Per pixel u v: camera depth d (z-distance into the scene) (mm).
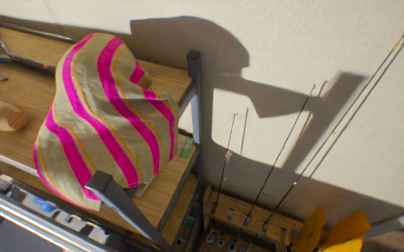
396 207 792
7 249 1134
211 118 790
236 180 1114
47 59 662
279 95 597
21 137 468
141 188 760
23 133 475
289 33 462
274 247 1786
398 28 387
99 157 433
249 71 573
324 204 970
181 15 522
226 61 576
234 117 674
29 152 443
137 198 739
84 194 384
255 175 999
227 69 595
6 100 544
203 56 591
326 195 906
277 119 671
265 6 439
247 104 669
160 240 708
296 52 488
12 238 1168
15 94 558
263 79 576
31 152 443
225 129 811
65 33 727
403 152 591
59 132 453
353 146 641
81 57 425
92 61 422
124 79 436
